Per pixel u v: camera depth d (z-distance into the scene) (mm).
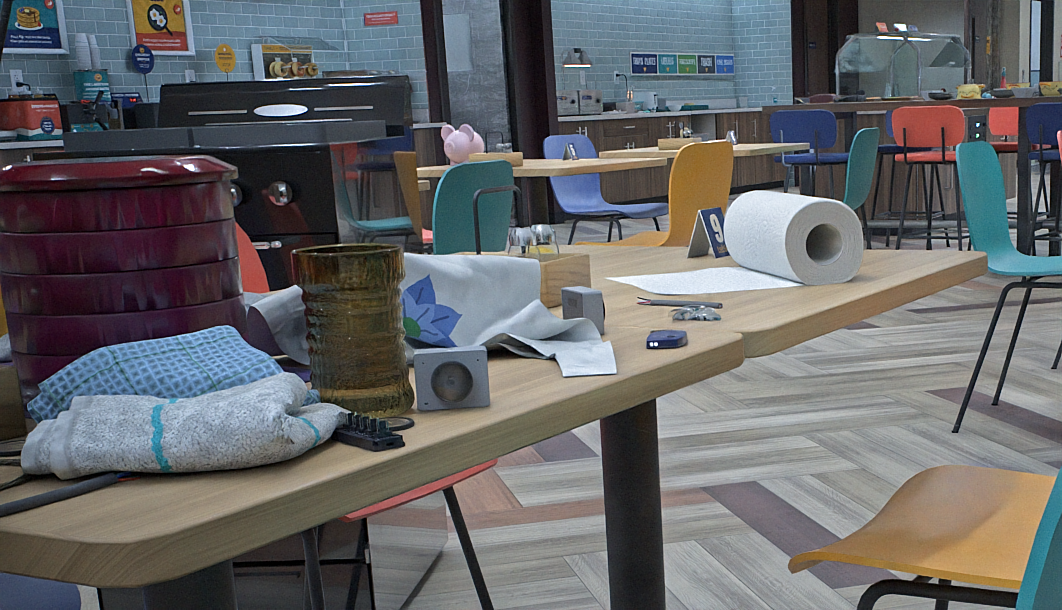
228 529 851
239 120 3104
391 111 3100
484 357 1113
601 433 1964
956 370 5413
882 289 1726
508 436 1087
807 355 5830
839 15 17430
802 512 3632
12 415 1060
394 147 3011
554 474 4086
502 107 12143
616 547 1988
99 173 1089
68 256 1101
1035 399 4862
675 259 2118
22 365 1145
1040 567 769
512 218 12358
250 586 2764
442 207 4060
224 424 928
